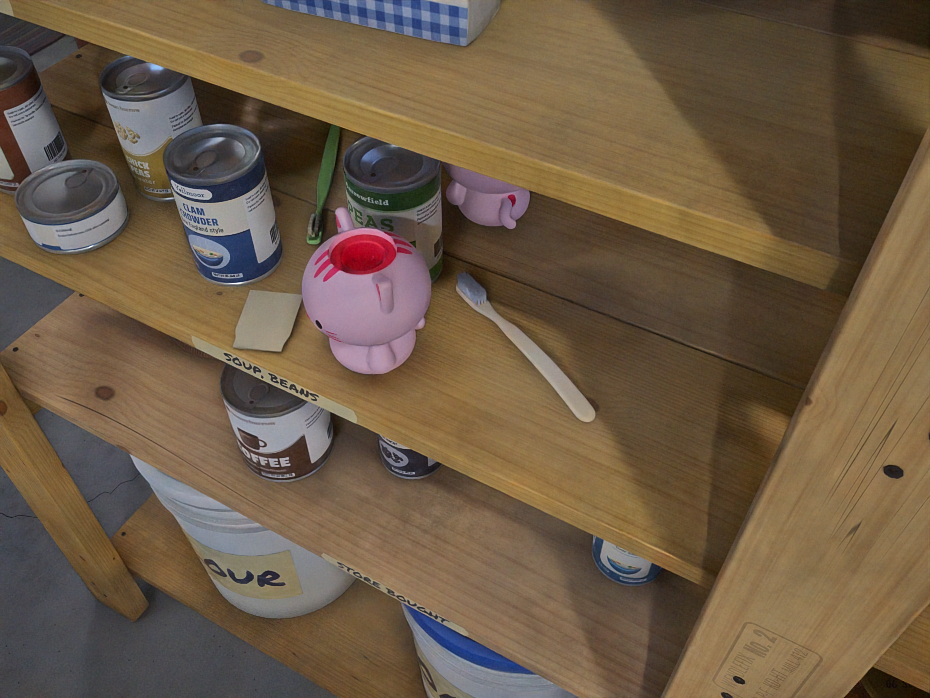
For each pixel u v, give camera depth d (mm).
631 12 490
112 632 1419
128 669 1377
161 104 734
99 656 1392
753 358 674
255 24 482
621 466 606
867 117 419
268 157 852
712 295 721
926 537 376
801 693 516
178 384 1021
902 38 470
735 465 606
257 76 452
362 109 430
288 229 778
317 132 881
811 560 427
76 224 734
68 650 1398
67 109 911
